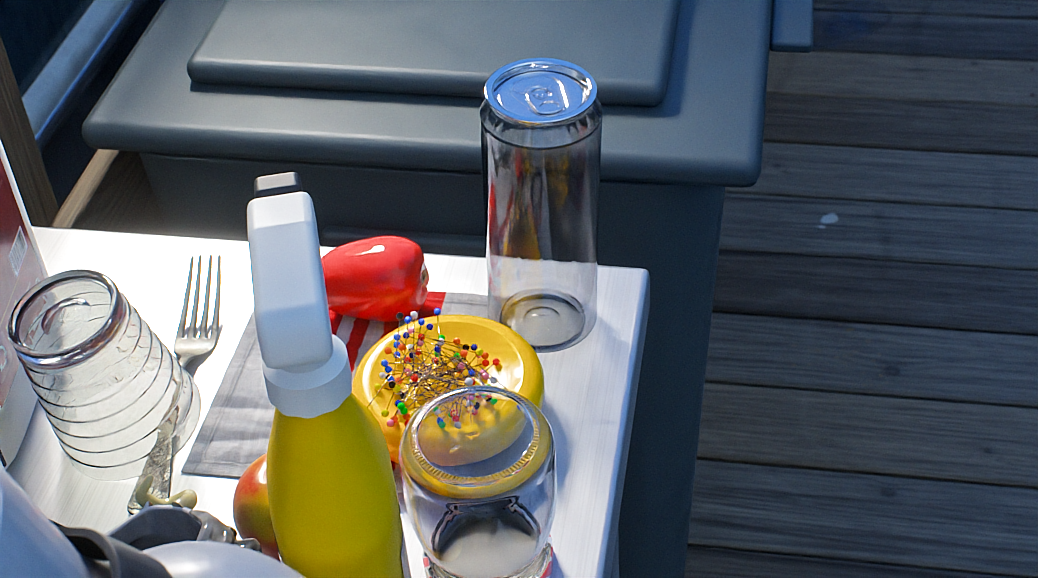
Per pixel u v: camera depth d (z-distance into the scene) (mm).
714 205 1137
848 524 1846
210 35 1165
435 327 834
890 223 2293
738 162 1043
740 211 2333
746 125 1074
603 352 857
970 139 2448
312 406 570
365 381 803
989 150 2424
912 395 2014
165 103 1133
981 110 2509
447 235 1150
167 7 1245
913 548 1813
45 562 332
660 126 1078
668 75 1129
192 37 1205
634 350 859
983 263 2213
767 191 2371
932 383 2025
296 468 584
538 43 1132
